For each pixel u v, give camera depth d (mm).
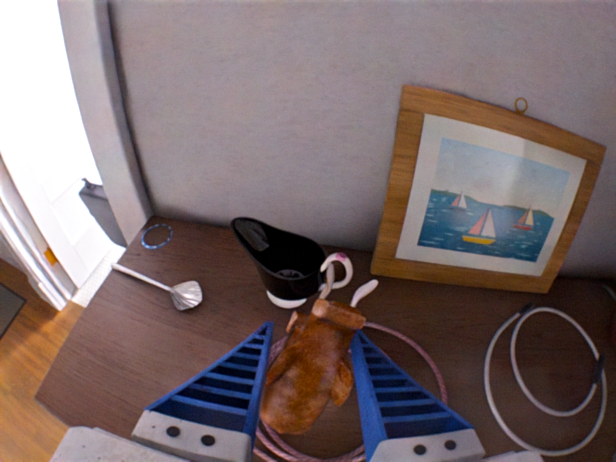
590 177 230
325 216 383
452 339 278
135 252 358
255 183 371
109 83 286
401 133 264
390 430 88
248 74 281
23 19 557
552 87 211
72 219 1089
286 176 356
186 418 87
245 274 343
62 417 178
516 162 254
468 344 271
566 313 286
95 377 221
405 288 332
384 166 322
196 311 300
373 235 388
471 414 212
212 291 321
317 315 137
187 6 236
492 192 275
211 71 284
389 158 314
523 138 238
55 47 748
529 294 316
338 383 134
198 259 356
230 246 376
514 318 284
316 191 361
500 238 296
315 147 324
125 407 205
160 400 82
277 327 292
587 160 224
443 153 269
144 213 421
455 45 220
